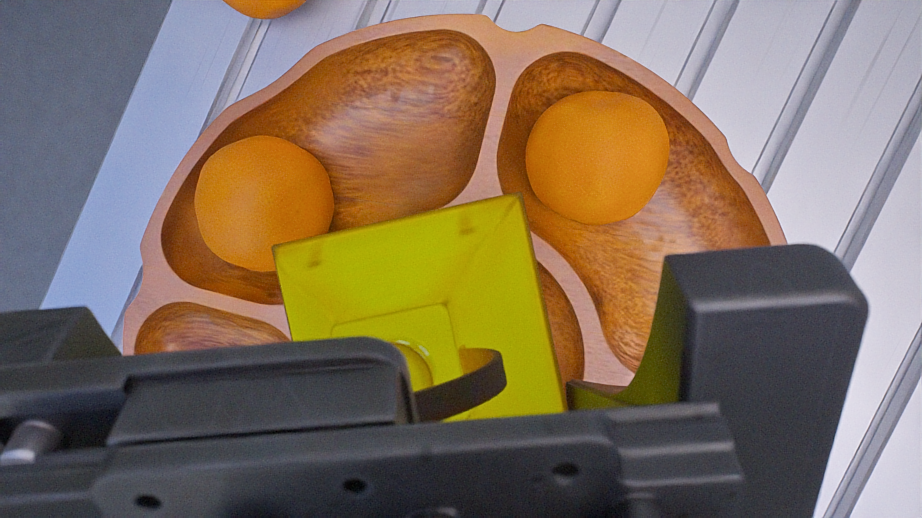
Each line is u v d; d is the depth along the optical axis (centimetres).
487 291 16.5
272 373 8.4
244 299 35.3
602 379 34.1
